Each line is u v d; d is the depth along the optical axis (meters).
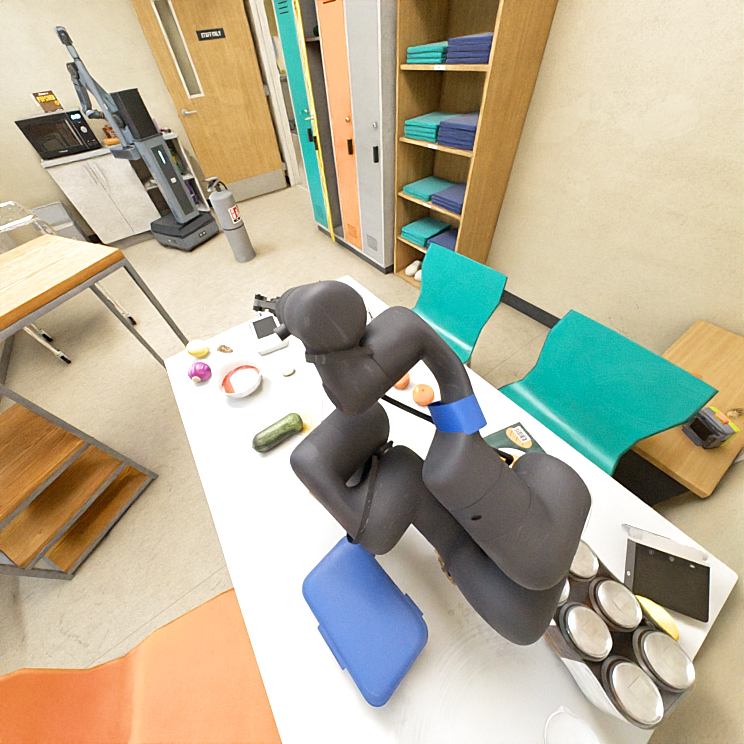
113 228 3.162
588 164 1.392
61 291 0.981
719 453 0.936
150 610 1.158
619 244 1.441
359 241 2.599
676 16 1.009
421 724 0.456
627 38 1.118
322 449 0.420
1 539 1.143
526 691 0.468
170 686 0.701
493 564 0.379
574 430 1.009
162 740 0.647
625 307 1.548
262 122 3.610
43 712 0.564
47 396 1.961
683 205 1.205
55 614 1.177
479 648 0.504
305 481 0.417
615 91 1.209
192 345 0.997
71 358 2.193
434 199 1.835
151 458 1.592
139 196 3.129
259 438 0.750
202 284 2.712
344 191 2.415
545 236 1.709
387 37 1.496
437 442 0.335
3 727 0.511
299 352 1.011
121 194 3.039
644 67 1.118
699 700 0.444
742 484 0.805
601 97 1.251
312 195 2.921
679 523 0.897
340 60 1.770
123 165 2.922
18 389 2.028
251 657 0.721
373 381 0.305
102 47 2.736
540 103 1.432
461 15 1.516
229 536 0.653
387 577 0.525
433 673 0.490
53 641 1.122
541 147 1.515
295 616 0.554
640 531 0.543
